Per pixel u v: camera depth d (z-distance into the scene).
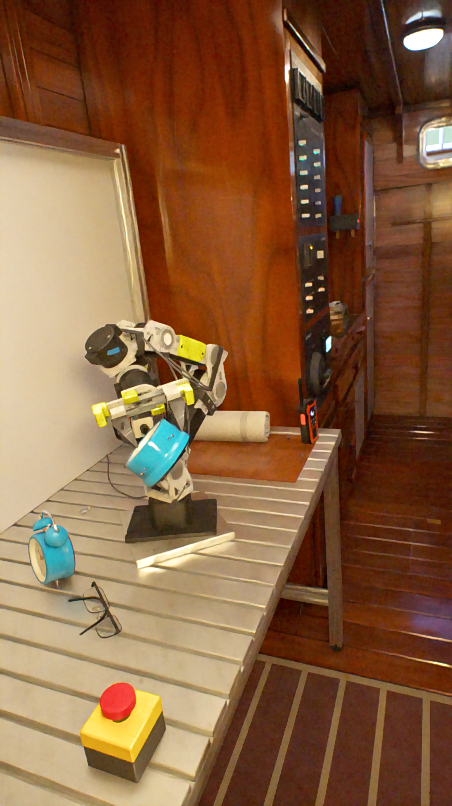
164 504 0.970
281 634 1.763
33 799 0.545
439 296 3.402
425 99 2.880
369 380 3.211
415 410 3.592
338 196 2.645
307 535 1.710
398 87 2.483
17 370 1.113
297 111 1.388
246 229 1.445
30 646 0.761
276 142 1.340
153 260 1.583
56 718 0.637
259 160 1.370
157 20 1.348
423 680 1.533
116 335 0.824
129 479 1.273
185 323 1.615
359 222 2.707
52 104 1.367
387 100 2.833
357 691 1.515
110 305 1.431
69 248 1.262
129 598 0.841
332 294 2.884
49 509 1.163
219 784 1.296
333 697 1.504
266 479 1.197
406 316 3.517
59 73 1.389
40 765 0.580
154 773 0.559
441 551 2.115
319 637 1.734
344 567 2.077
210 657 0.717
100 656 0.727
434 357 3.508
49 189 1.190
